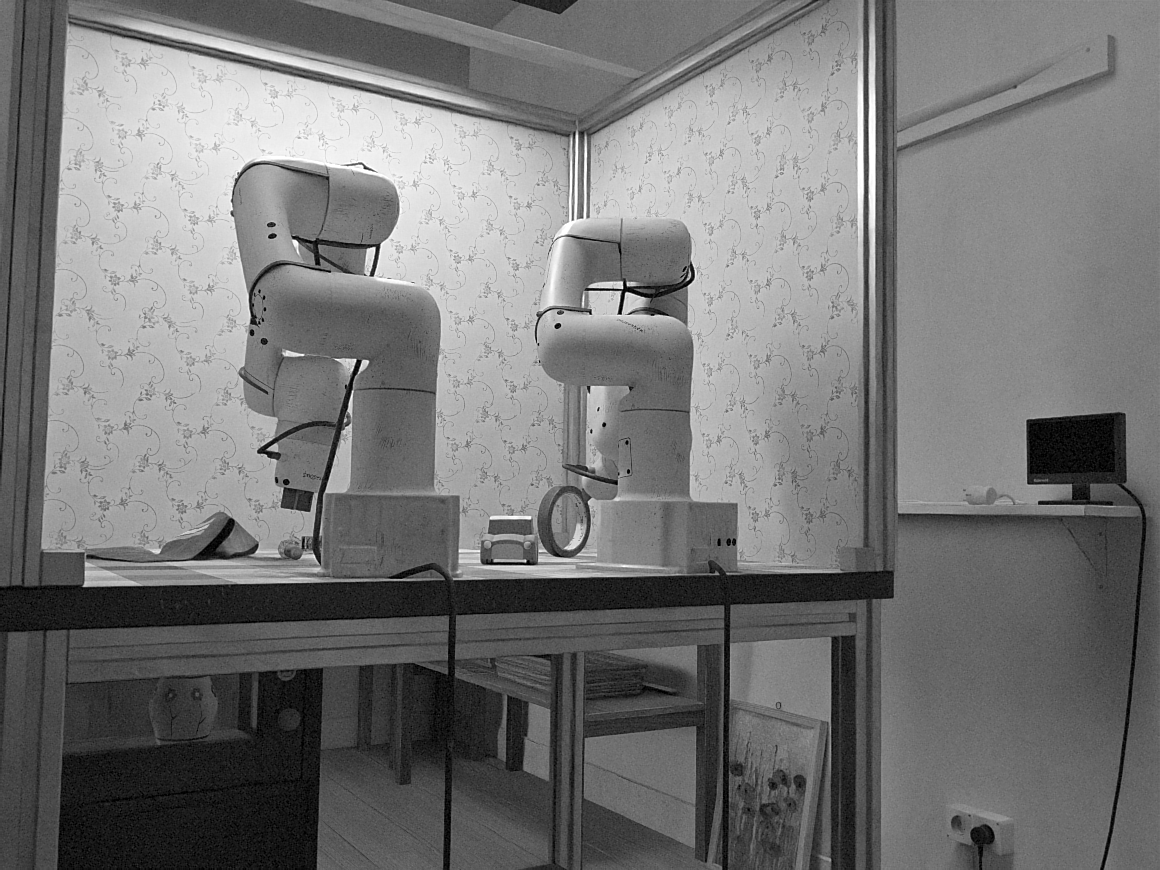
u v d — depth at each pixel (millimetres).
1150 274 1919
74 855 1490
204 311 1541
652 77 1662
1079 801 1988
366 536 945
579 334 1167
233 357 1560
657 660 3166
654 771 3152
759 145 1474
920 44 2408
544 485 1819
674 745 3074
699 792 2858
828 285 1346
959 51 2312
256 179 1061
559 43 3871
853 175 1317
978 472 2219
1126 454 1942
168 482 1505
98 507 1457
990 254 2219
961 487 2254
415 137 1725
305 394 1249
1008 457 2158
